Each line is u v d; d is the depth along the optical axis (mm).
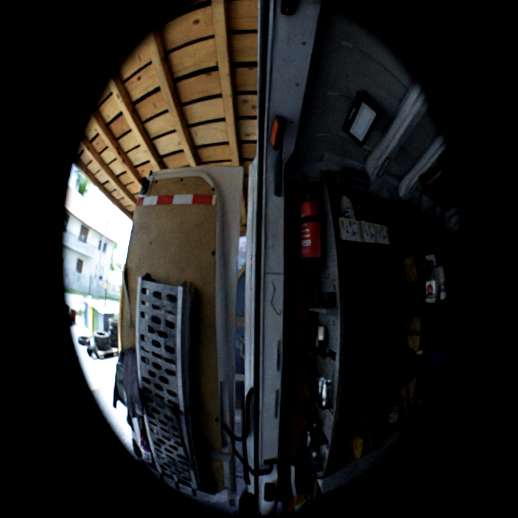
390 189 774
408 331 584
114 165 1141
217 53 583
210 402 522
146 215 673
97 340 1642
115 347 2223
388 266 751
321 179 686
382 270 747
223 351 602
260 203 603
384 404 560
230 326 687
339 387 420
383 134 512
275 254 607
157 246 646
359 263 742
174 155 1389
